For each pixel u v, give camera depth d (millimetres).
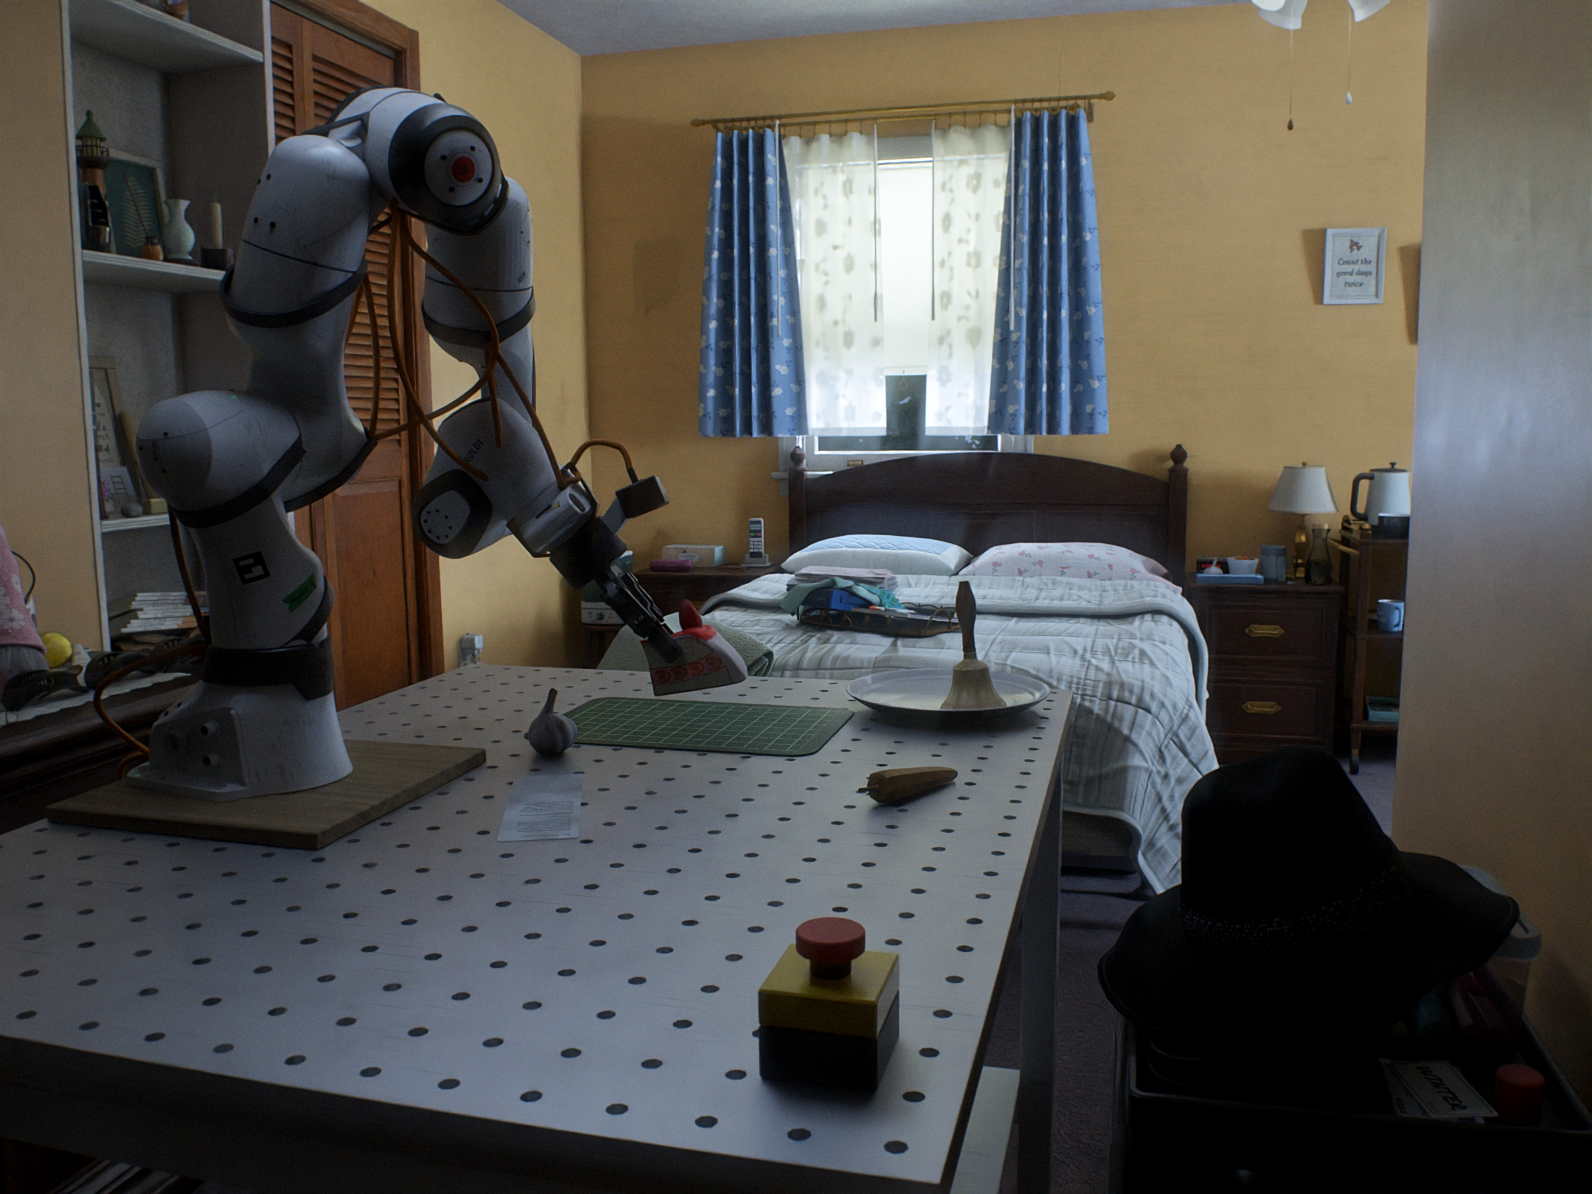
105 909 966
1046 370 4517
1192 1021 1011
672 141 4922
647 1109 682
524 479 1351
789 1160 632
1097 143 4544
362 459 1318
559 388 4877
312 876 1042
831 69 4737
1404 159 4303
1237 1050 965
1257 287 4479
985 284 4610
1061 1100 2186
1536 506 1211
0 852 1097
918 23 4607
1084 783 2829
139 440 1133
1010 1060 2330
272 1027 775
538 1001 813
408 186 1146
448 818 1198
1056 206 4473
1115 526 4660
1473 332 1447
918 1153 637
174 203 2602
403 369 1212
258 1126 716
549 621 4844
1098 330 4449
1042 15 4515
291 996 818
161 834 1150
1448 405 1559
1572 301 1115
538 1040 760
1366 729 4141
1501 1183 896
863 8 4433
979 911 958
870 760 1393
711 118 4873
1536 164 1216
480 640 4197
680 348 5028
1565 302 1133
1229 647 4268
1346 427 4470
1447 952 969
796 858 1081
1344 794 1013
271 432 1186
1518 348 1275
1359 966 978
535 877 1039
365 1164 712
